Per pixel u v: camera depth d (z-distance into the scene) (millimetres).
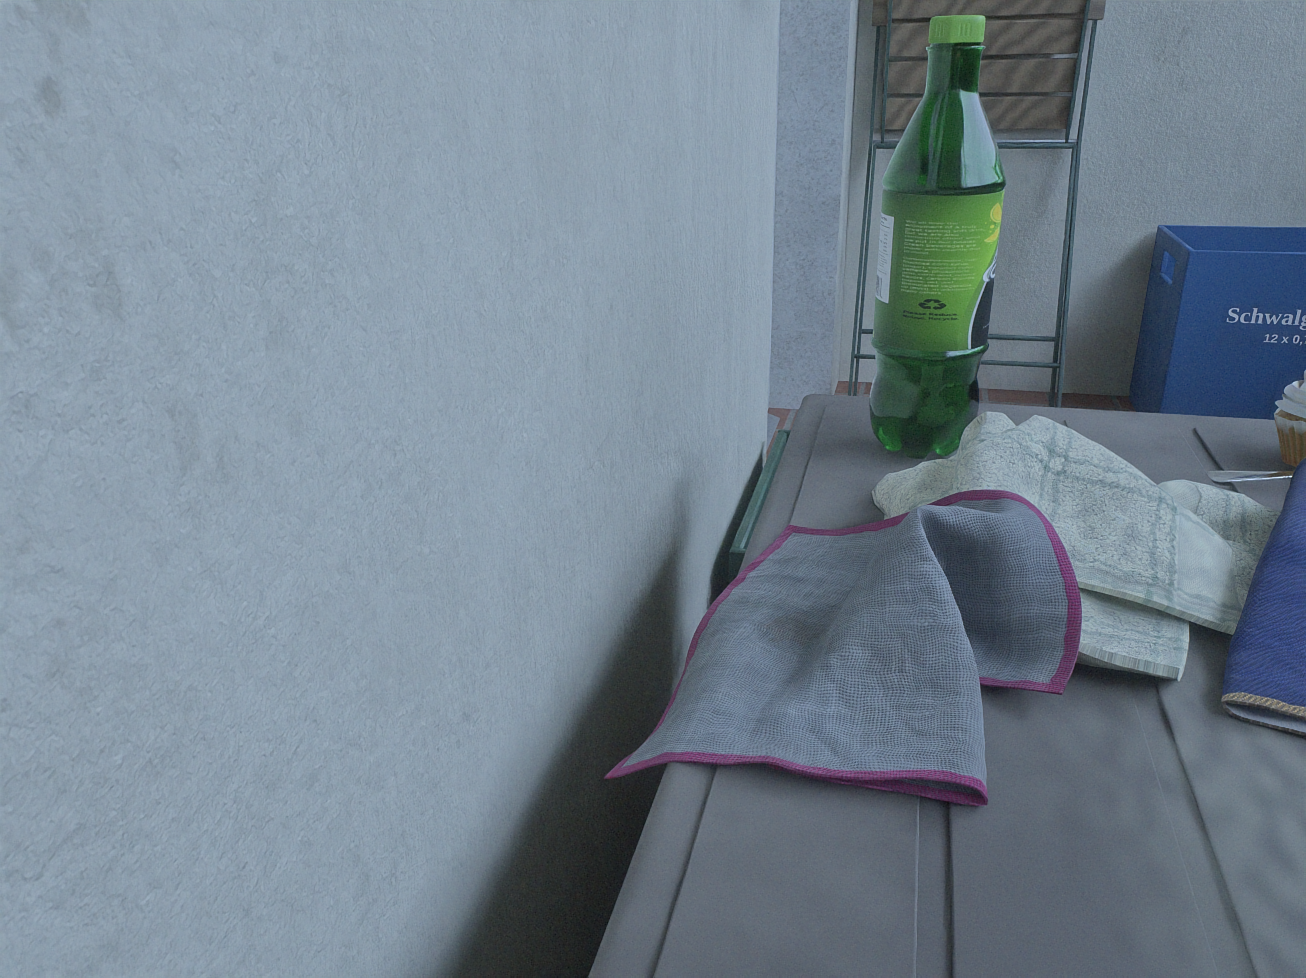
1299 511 422
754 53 856
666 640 701
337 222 263
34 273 174
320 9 248
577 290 455
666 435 650
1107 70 1883
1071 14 1827
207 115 213
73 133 180
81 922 196
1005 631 391
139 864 211
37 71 171
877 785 323
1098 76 1891
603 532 527
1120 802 318
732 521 943
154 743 212
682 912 281
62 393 182
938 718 346
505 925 430
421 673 332
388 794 317
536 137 393
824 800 322
